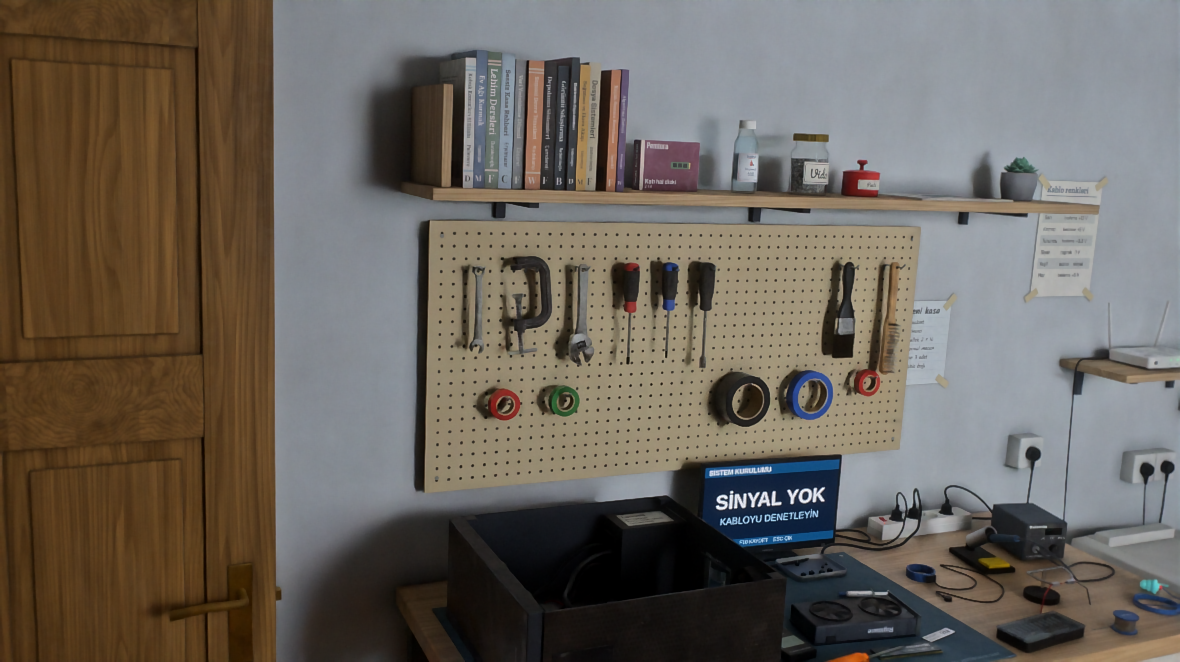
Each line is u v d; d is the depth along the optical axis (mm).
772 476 2384
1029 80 2632
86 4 1582
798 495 2416
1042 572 2251
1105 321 2885
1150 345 2973
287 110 1940
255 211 1738
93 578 1729
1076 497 2959
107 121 1624
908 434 2672
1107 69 2730
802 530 2437
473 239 2089
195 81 1672
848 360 2513
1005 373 2770
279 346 2007
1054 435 2882
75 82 1596
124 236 1662
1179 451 3101
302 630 2122
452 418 2136
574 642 1649
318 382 2049
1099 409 2935
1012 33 2585
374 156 2018
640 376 2294
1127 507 3052
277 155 1947
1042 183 2704
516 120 1911
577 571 2037
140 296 1687
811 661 1927
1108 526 3033
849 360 2514
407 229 2068
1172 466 3003
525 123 1920
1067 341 2840
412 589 2160
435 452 2134
